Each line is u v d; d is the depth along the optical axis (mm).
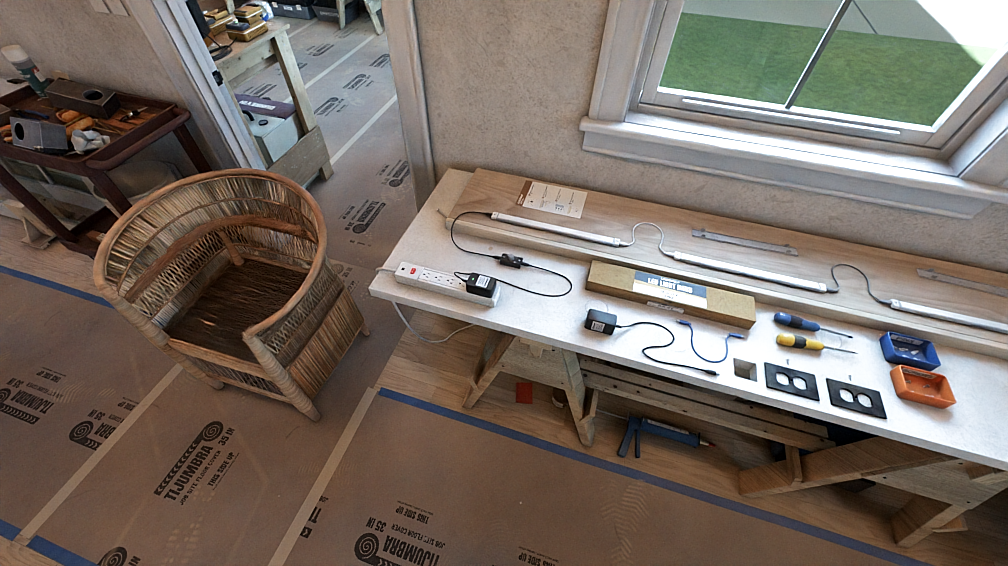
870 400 988
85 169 1527
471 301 1164
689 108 1264
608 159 1378
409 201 2679
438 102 1419
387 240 2448
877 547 1476
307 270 1737
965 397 996
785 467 1448
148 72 1735
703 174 1315
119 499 1555
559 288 1201
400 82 1396
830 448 1327
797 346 1067
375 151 3040
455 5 1178
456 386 1858
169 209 1513
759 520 1528
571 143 1377
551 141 1394
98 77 1852
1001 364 1054
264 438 1704
